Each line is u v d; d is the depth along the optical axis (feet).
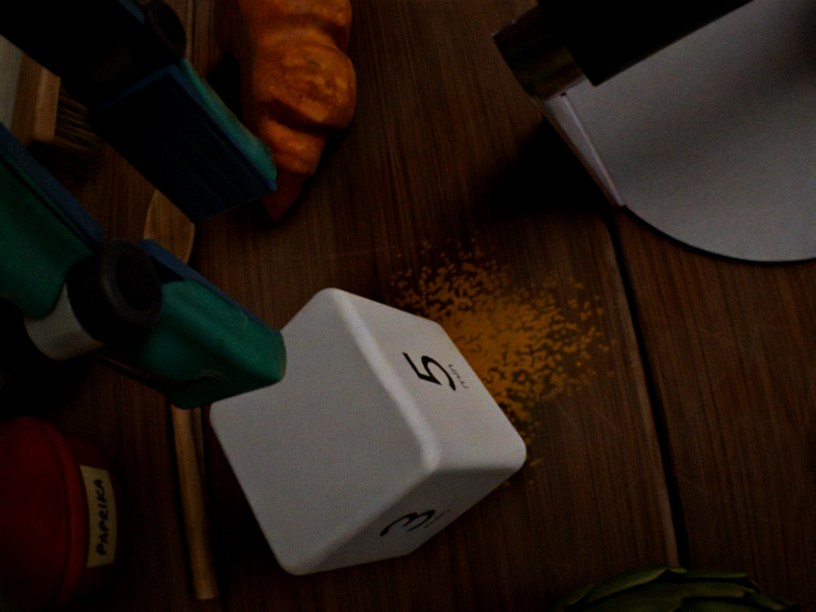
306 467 0.648
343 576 0.864
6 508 0.906
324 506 0.629
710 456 0.658
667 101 0.743
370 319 0.677
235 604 0.953
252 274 1.051
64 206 0.289
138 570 1.082
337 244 0.971
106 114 0.440
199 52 1.258
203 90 0.454
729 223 0.683
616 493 0.704
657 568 0.505
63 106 1.407
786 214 0.650
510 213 0.836
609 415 0.726
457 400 0.693
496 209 0.847
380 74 0.992
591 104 0.795
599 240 0.769
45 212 0.278
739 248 0.673
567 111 0.783
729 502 0.637
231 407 0.715
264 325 0.446
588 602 0.510
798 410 0.617
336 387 0.647
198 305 0.377
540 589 0.726
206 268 1.112
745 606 0.422
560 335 0.773
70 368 1.171
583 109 0.799
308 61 0.865
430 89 0.937
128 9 0.385
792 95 0.661
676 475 0.675
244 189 0.530
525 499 0.758
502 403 0.796
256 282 1.043
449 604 0.779
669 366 0.700
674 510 0.688
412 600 0.806
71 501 0.949
